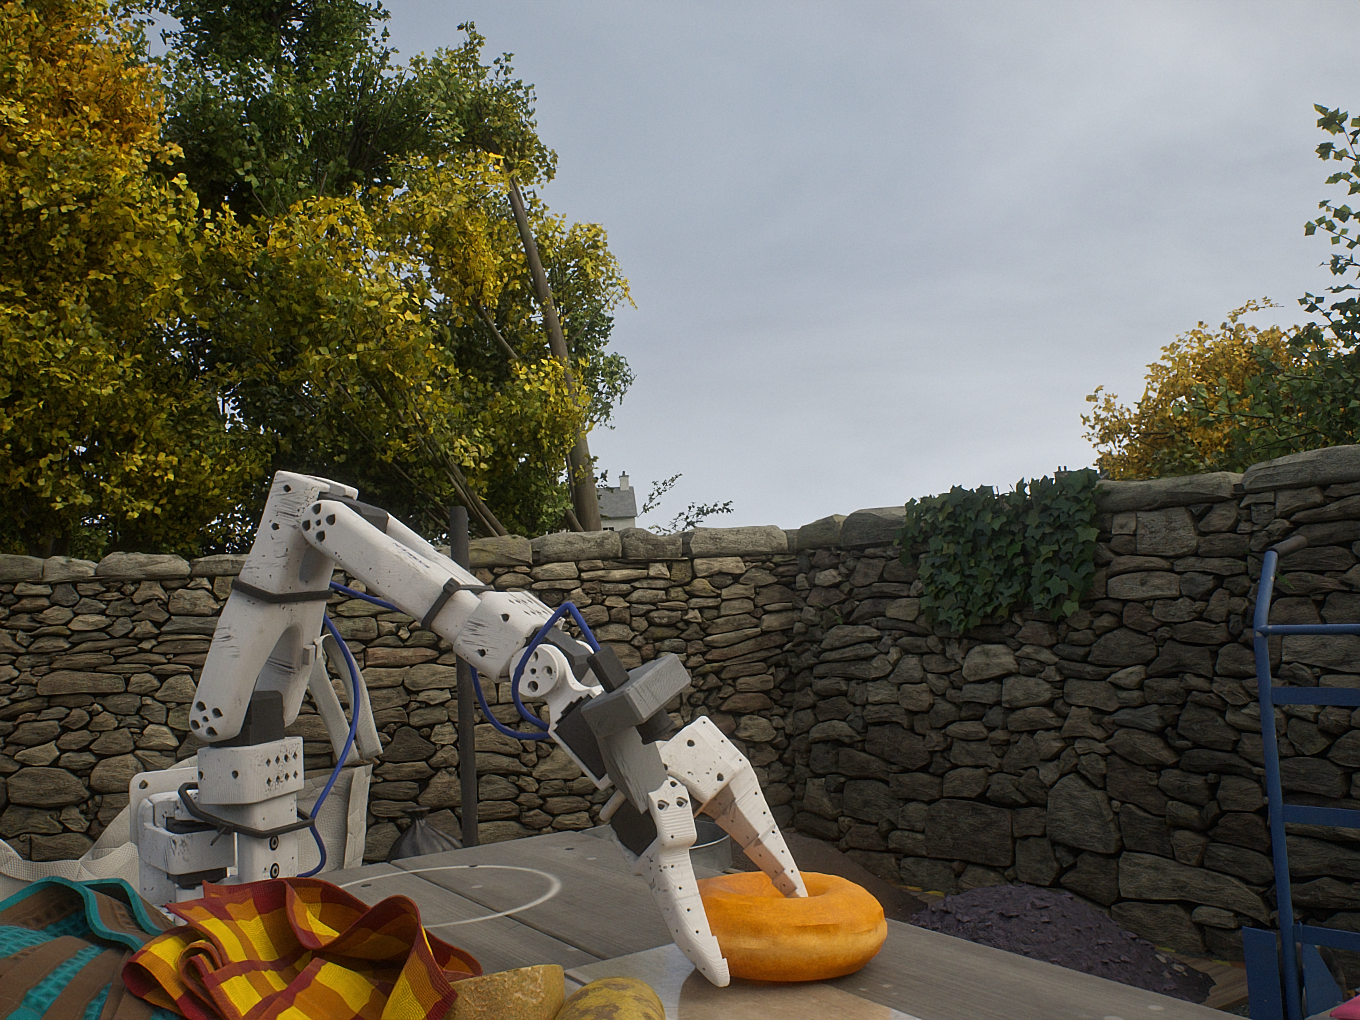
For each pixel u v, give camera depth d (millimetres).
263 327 11138
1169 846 3422
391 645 4467
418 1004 407
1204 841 3331
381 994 454
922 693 4278
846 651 4647
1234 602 3300
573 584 4730
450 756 4434
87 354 10376
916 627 4368
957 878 4101
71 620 4179
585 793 4630
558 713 542
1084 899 3674
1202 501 3418
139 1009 398
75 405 10701
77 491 10734
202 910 447
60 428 10946
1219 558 3360
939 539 4210
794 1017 484
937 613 4196
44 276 11161
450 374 15182
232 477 11202
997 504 3995
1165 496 3502
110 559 4183
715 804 570
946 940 590
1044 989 510
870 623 4560
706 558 4960
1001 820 3917
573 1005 421
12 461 10540
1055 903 3074
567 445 14555
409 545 621
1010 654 3965
